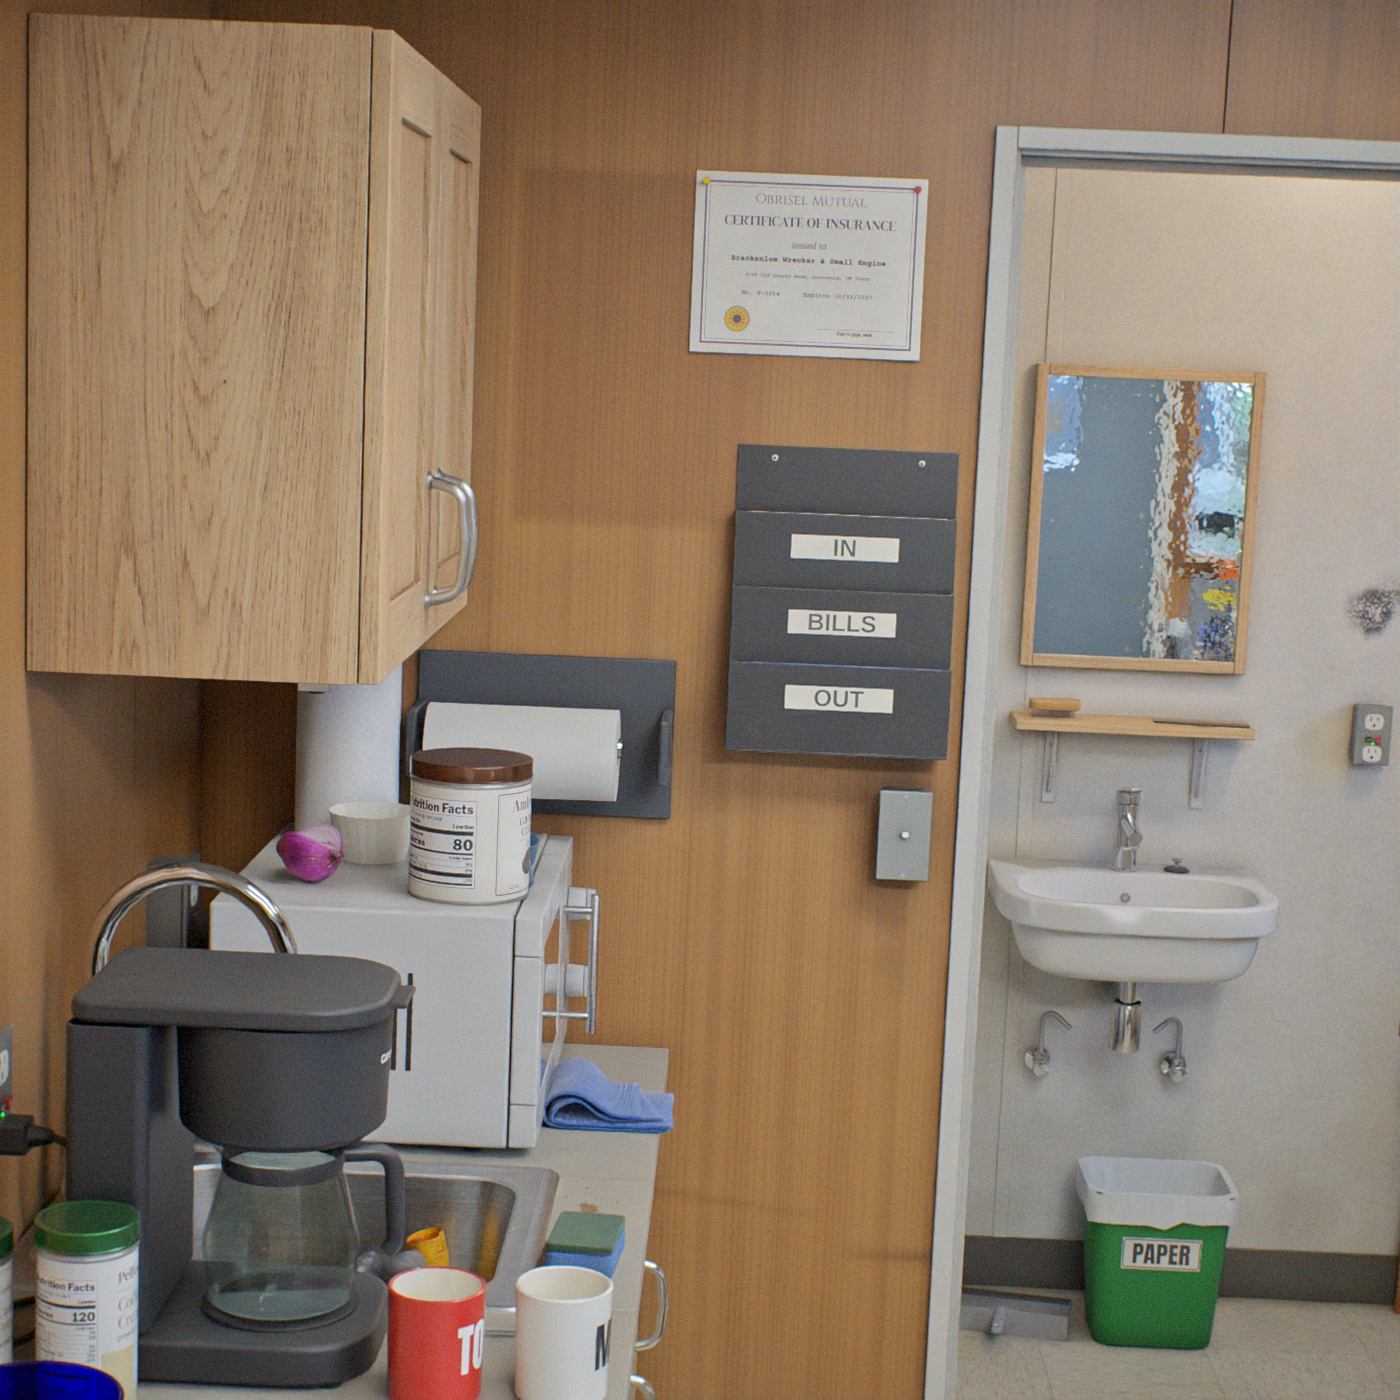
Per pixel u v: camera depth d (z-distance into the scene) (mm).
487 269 3053
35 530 2334
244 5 3016
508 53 3017
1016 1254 4873
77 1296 1984
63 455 2324
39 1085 2468
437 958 2676
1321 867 4756
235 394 2313
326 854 2758
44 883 2454
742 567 3066
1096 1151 4844
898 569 3062
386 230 2290
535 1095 2695
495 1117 2699
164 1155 2128
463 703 3119
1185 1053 4813
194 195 2288
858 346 3052
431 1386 2060
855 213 3032
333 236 2291
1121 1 2993
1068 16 2996
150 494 2327
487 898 2712
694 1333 3238
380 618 2348
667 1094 2948
